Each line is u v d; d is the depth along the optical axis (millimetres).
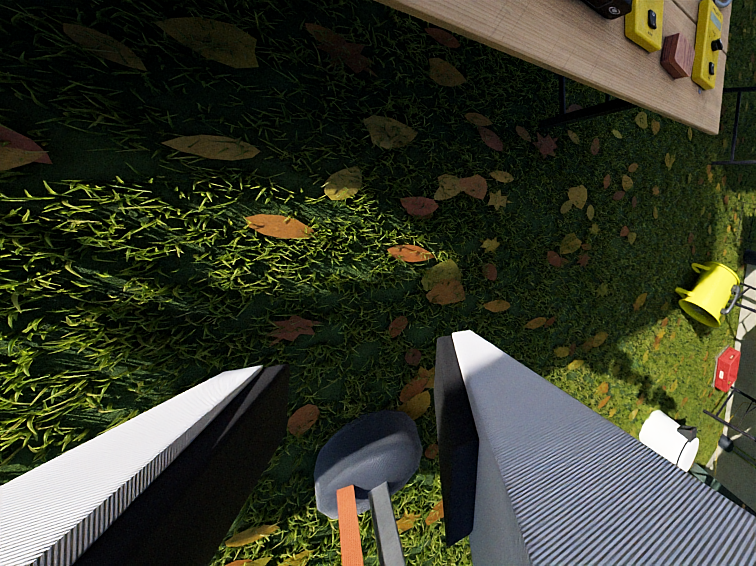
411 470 730
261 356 617
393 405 818
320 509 617
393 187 725
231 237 559
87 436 485
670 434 1951
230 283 564
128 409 509
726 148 2293
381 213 725
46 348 447
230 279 561
